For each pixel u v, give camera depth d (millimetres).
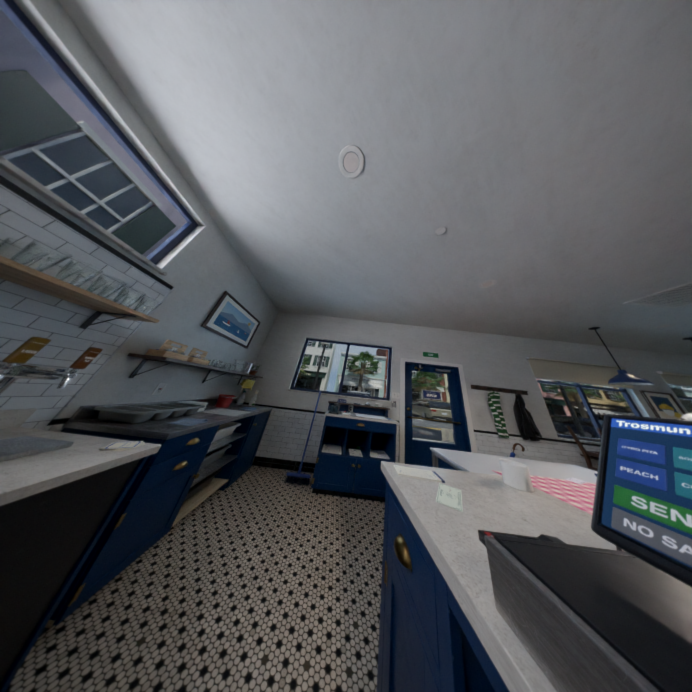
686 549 195
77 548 571
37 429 766
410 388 2740
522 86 752
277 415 2426
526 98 779
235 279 1982
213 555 1004
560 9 602
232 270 1907
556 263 1596
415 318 2974
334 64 751
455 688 272
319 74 779
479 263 1694
